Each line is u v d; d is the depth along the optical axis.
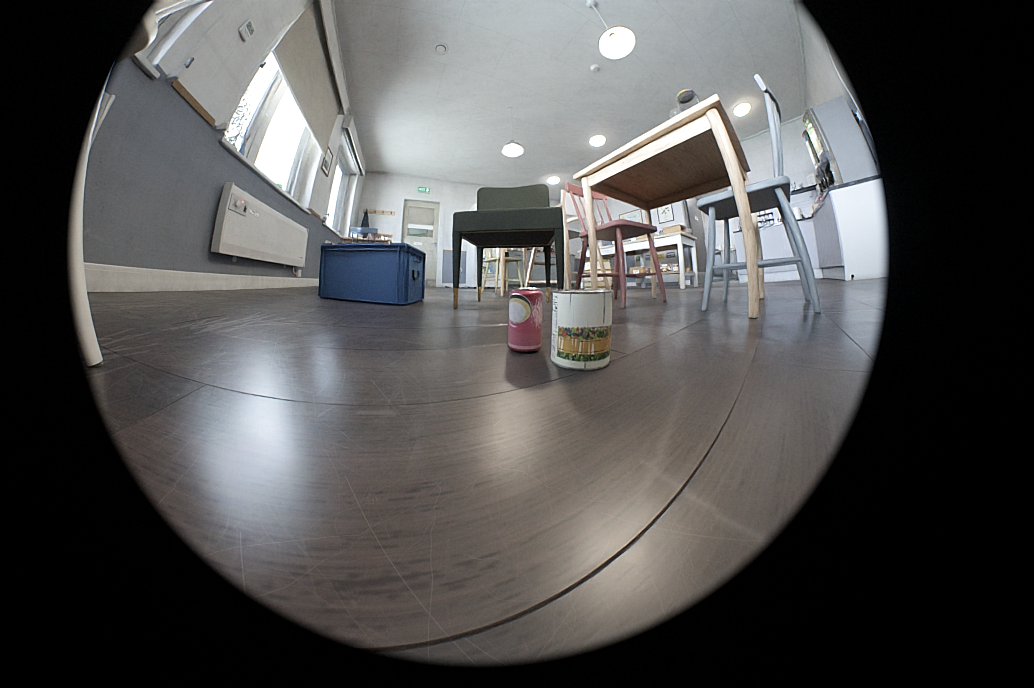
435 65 2.035
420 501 0.077
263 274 1.219
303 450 0.093
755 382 0.113
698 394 0.142
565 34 1.526
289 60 0.920
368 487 0.080
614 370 0.254
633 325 0.521
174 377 0.087
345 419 0.143
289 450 0.087
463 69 2.114
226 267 0.817
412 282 1.194
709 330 0.342
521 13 1.361
